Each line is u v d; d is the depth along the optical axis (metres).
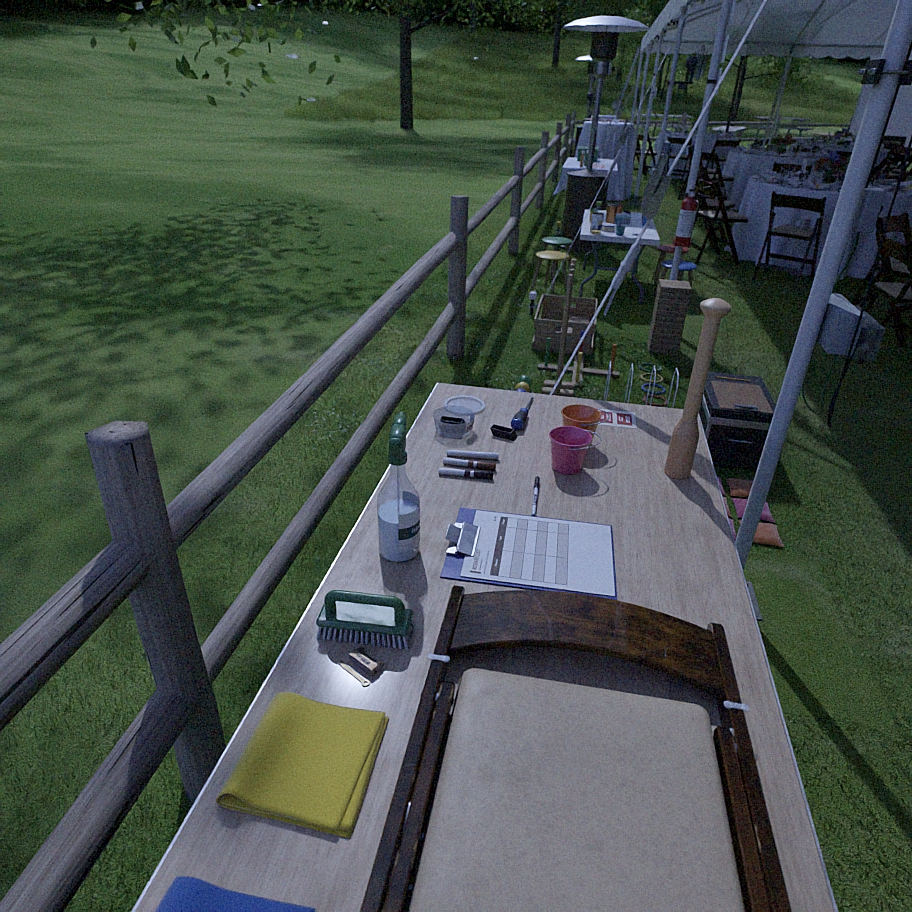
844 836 1.576
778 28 13.126
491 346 4.431
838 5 12.113
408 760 0.825
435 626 1.092
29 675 0.962
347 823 0.791
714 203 7.263
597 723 0.867
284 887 0.734
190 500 1.373
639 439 1.696
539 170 9.231
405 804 0.775
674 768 0.813
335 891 0.732
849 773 1.723
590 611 1.050
